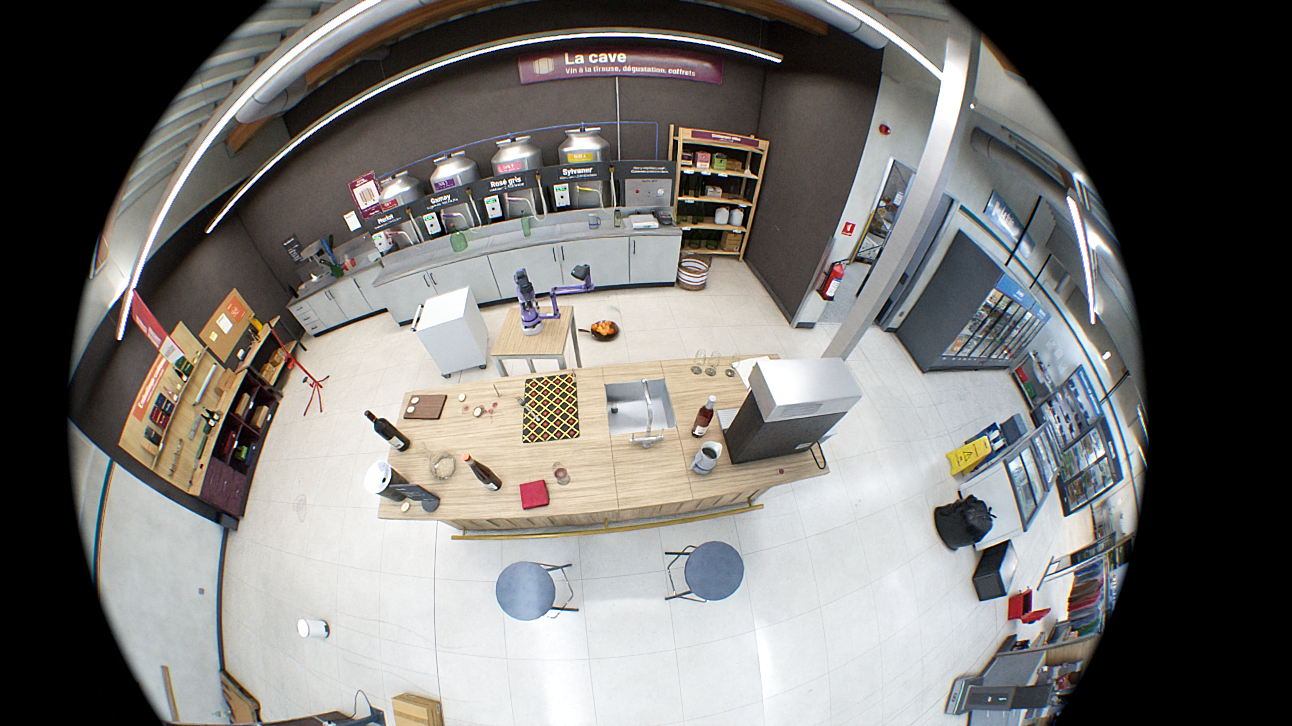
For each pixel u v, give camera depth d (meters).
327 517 2.181
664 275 3.453
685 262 3.641
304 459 2.533
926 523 1.873
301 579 1.800
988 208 1.044
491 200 2.697
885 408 2.600
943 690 0.852
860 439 2.429
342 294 3.285
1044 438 1.293
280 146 1.207
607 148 2.551
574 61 1.786
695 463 1.346
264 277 2.700
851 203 1.771
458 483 1.399
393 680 1.457
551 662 1.663
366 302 3.548
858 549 1.895
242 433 2.454
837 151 1.567
